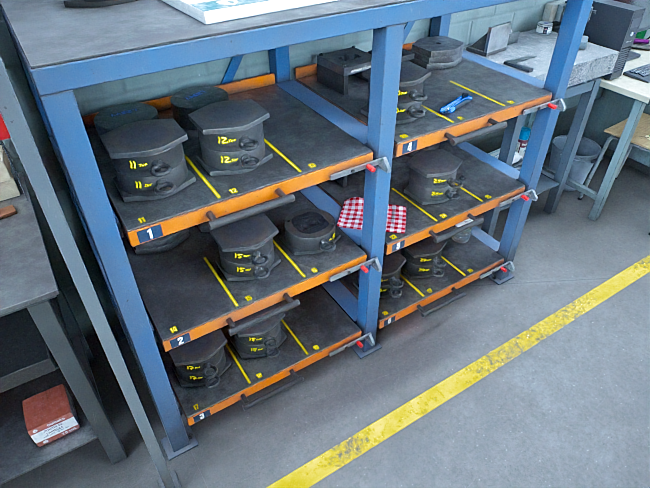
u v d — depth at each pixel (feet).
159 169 4.021
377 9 4.009
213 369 5.788
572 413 6.129
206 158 4.512
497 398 6.302
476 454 5.726
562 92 6.060
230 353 6.219
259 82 6.073
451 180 6.249
